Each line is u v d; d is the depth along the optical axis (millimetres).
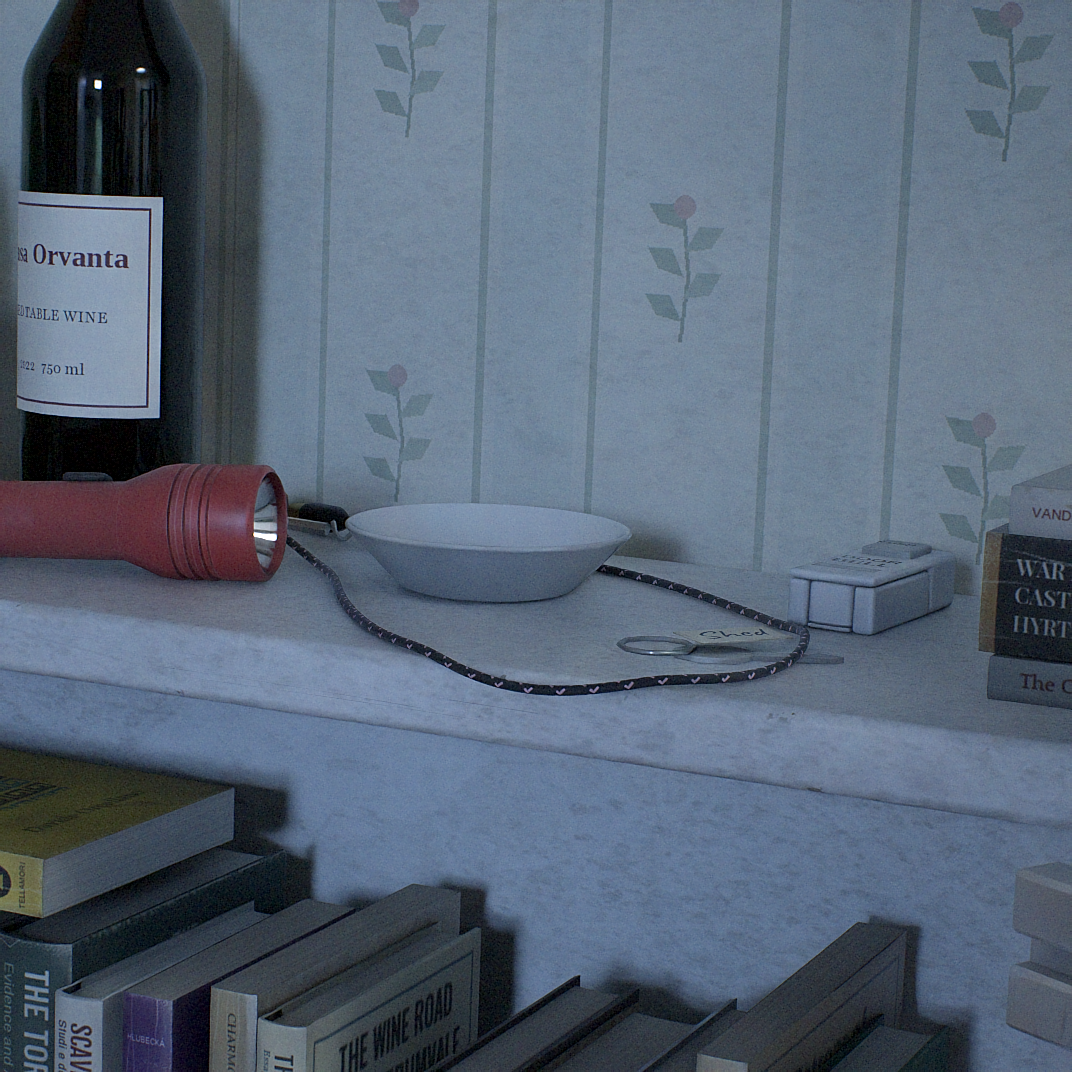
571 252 1091
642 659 856
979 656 883
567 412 1101
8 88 1205
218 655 877
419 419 1133
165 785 1064
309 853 1149
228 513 945
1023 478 1018
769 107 1045
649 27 1063
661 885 1075
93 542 967
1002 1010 1017
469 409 1121
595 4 1072
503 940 1111
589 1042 958
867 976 945
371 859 1135
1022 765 759
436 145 1112
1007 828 1007
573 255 1091
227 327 1170
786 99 1041
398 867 1129
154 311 1051
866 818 1032
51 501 970
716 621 929
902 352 1034
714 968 1069
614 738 816
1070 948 607
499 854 1107
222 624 888
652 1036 970
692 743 805
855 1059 918
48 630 907
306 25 1133
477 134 1103
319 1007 944
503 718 833
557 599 961
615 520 1098
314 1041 921
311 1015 935
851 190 1034
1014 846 1006
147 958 1007
